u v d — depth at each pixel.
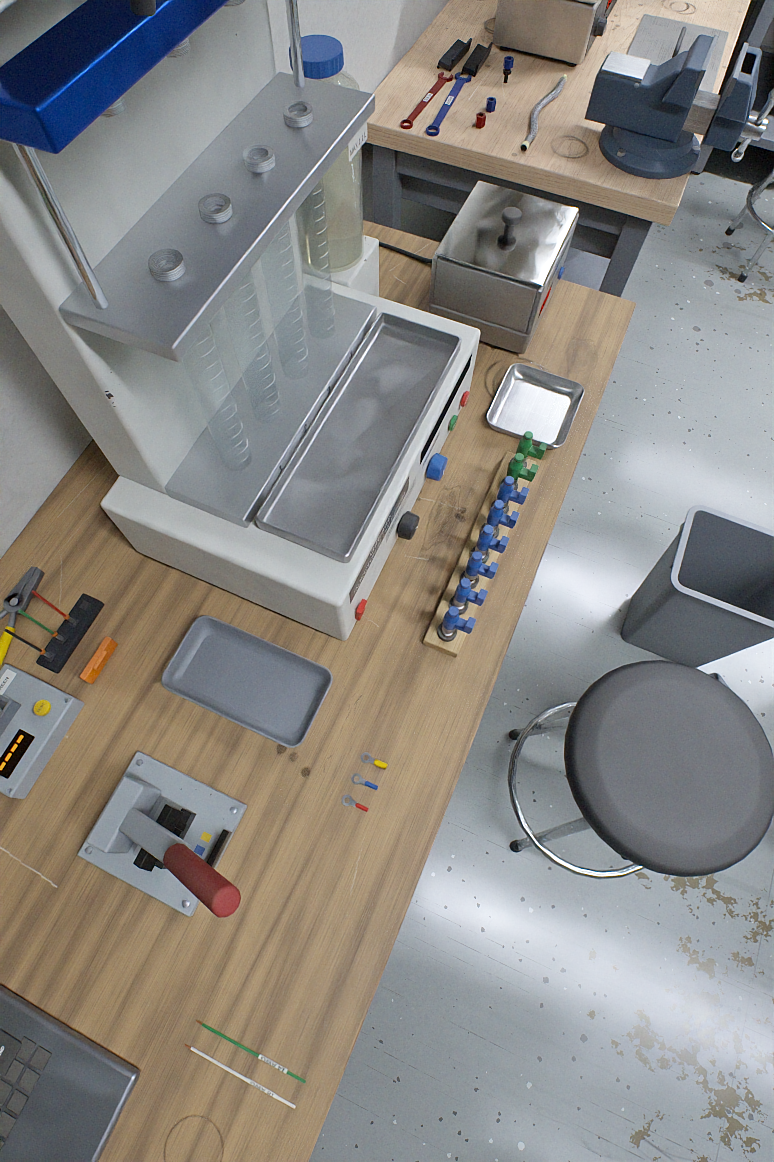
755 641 1.359
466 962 1.369
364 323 0.746
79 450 0.850
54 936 0.610
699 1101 1.258
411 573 0.774
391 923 0.615
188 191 0.483
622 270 1.242
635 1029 1.313
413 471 0.705
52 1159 0.521
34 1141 0.526
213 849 0.618
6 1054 0.551
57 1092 0.542
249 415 0.689
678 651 1.580
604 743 0.961
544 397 0.885
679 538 1.341
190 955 0.603
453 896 1.424
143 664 0.726
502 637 0.739
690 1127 1.239
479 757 1.554
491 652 0.732
